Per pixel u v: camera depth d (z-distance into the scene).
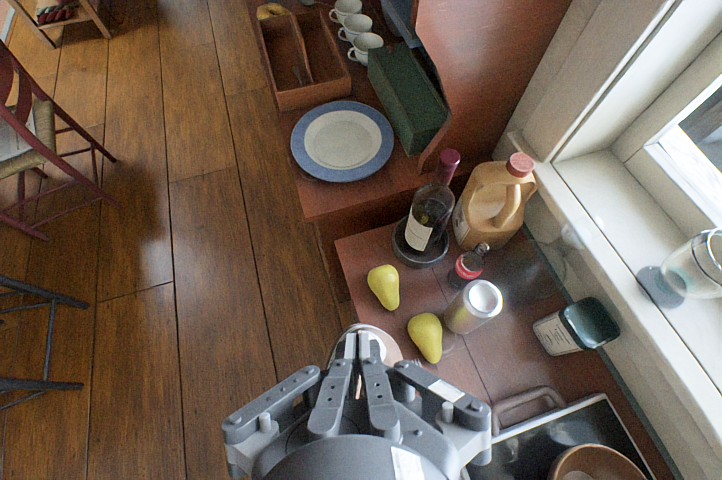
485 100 0.646
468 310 0.536
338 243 0.772
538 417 0.577
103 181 1.874
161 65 2.332
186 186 1.851
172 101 2.165
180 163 1.927
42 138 1.422
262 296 1.568
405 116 0.784
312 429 0.132
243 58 2.355
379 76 0.870
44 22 2.309
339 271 1.173
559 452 0.542
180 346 1.456
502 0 0.472
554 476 0.472
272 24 1.019
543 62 0.600
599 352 0.651
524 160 0.561
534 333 0.673
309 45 1.032
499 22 0.502
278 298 1.551
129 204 1.800
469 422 0.145
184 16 2.598
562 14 0.526
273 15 1.055
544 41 0.563
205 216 1.760
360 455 0.096
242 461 0.142
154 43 2.445
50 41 2.390
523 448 0.545
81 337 1.479
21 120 1.271
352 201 0.777
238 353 1.440
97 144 1.808
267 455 0.131
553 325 0.607
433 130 0.771
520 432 0.557
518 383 0.631
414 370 0.180
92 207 1.794
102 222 1.750
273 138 2.005
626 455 0.539
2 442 1.295
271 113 2.102
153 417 1.331
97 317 1.519
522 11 0.498
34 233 1.624
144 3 2.685
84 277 1.609
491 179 0.601
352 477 0.089
